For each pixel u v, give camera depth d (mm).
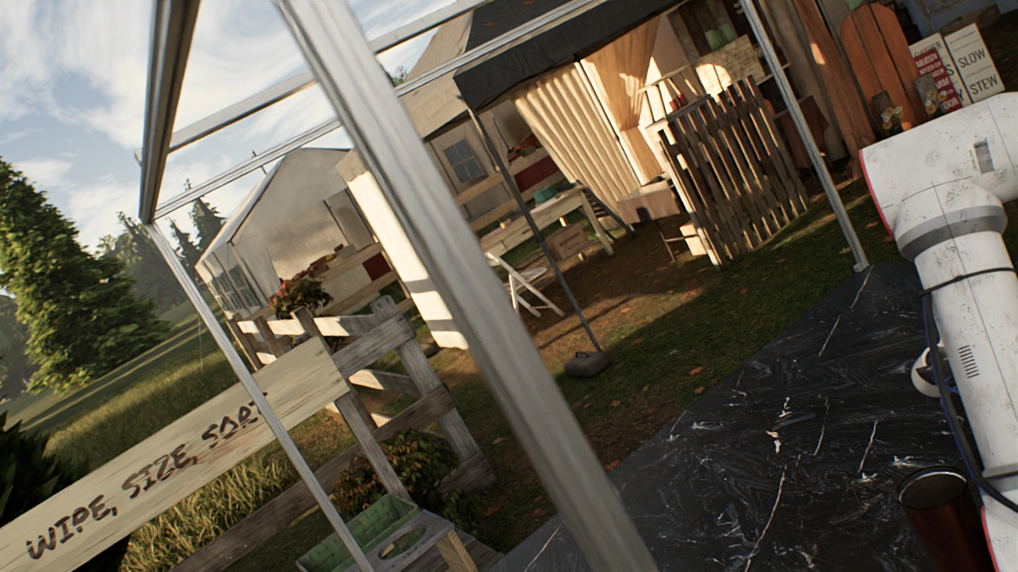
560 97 8865
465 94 5135
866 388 1624
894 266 2108
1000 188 871
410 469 3520
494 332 328
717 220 5835
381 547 1853
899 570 1131
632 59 8407
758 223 6003
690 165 5750
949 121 895
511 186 5266
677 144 5708
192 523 6272
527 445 346
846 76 6504
